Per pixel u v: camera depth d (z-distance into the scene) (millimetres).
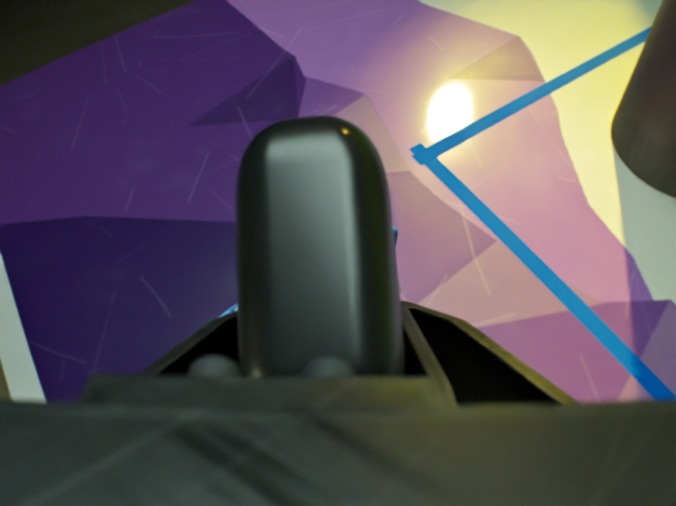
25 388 427
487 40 647
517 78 605
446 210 505
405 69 621
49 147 580
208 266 483
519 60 623
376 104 590
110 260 491
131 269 485
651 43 431
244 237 52
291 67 633
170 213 519
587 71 608
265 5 711
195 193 531
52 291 475
